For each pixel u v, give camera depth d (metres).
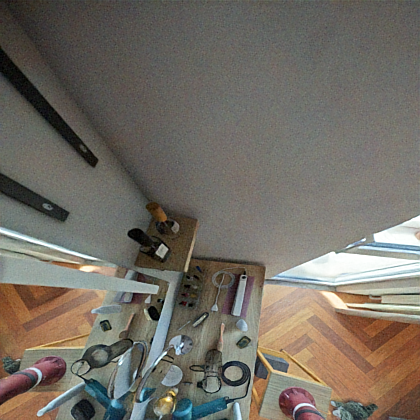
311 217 0.313
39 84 0.130
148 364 0.496
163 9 0.101
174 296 0.637
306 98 0.136
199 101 0.147
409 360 1.272
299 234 0.391
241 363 0.594
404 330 1.338
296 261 0.626
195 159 0.209
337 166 0.197
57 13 0.107
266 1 0.094
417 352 1.289
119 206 0.245
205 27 0.106
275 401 0.716
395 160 0.181
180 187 0.268
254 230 0.397
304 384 0.736
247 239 0.460
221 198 0.285
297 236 0.404
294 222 0.338
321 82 0.125
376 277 0.985
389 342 1.310
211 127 0.168
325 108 0.141
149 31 0.110
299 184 0.232
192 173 0.234
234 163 0.209
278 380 0.740
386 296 1.217
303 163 0.198
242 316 0.642
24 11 0.108
